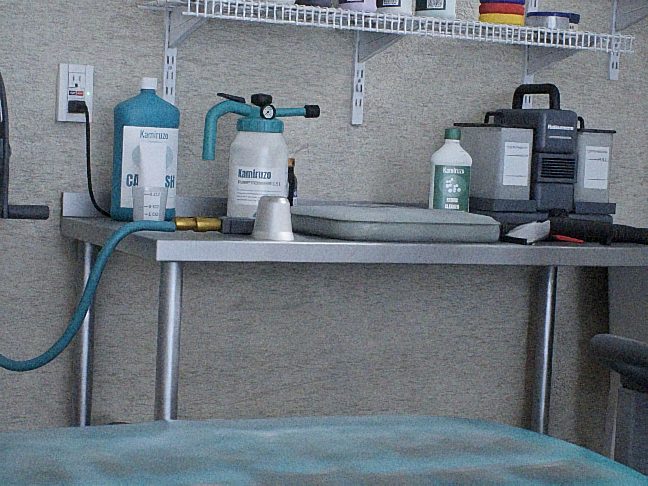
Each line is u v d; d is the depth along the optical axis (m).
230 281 3.202
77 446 1.329
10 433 1.427
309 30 3.234
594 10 3.544
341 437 1.423
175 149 2.982
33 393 3.038
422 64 3.359
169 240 2.491
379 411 3.383
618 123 3.599
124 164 2.927
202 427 1.445
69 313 3.056
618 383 3.430
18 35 2.966
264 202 2.619
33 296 3.021
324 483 1.234
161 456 1.300
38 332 3.032
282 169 2.960
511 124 3.125
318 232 2.756
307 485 1.240
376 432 1.461
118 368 3.111
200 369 3.189
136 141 2.927
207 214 3.142
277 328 3.258
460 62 3.400
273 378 3.264
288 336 3.271
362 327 3.347
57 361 3.054
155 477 1.233
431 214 2.780
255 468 1.277
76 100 2.975
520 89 3.295
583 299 3.597
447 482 1.293
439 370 3.442
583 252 2.848
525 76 3.462
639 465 1.767
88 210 3.031
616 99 3.591
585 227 2.905
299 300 3.275
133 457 1.291
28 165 2.996
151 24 3.081
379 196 3.339
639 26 3.603
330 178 3.284
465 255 2.737
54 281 3.038
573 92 3.537
